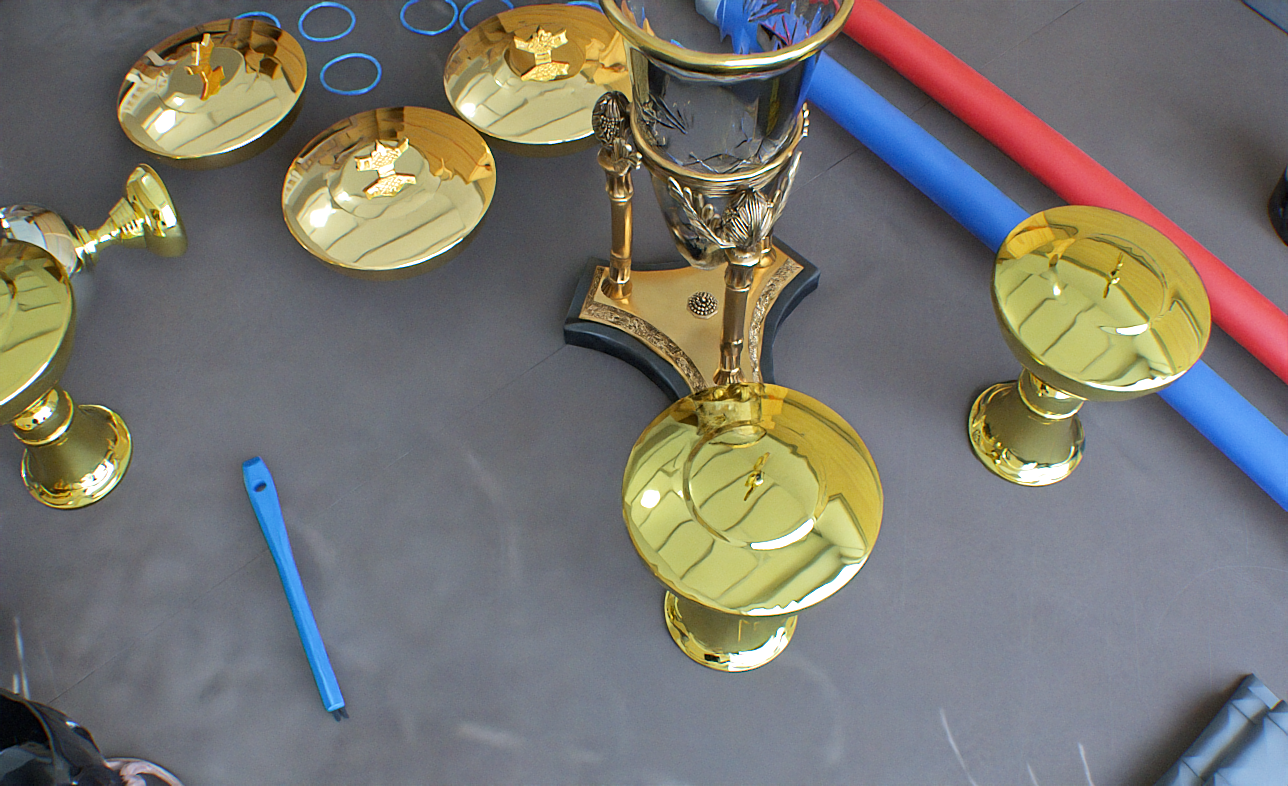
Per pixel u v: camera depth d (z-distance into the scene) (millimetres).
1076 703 775
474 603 814
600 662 793
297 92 979
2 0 1142
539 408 891
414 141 932
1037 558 829
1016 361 912
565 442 877
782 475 639
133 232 911
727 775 754
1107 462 867
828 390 899
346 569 826
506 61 975
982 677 785
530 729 770
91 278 885
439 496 855
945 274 953
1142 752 756
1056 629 802
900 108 1046
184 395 898
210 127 952
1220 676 781
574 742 765
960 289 946
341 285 949
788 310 923
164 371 909
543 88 960
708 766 757
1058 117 1043
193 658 792
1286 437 817
